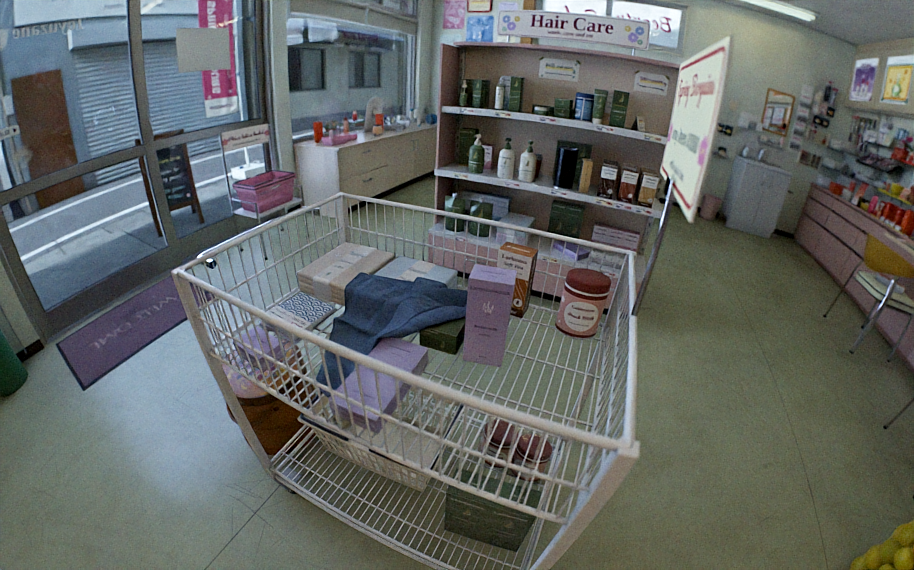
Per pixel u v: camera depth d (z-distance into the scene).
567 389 1.383
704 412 1.247
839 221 2.441
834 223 2.525
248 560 0.708
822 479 0.870
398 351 0.621
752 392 1.324
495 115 1.695
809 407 1.200
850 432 1.026
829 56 2.333
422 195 3.509
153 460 0.896
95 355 1.239
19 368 0.955
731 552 0.732
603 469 0.321
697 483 0.969
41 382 1.011
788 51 2.555
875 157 2.056
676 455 1.080
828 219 2.638
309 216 2.905
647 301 1.995
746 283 2.273
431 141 3.931
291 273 2.065
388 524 0.875
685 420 1.219
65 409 0.945
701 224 3.406
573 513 0.380
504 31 1.668
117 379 1.158
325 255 0.874
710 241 2.978
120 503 0.725
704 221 3.515
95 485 0.740
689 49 3.065
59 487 0.675
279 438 1.000
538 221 2.093
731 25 2.732
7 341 0.917
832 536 0.667
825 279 2.450
